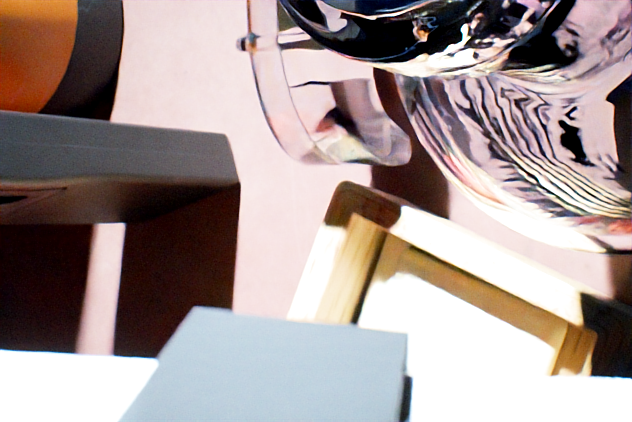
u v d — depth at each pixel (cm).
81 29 37.5
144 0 39.0
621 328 26.4
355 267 31.6
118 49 39.1
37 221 33.3
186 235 37.1
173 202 35.9
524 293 27.8
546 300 27.4
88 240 39.3
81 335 39.0
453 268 30.7
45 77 36.8
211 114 37.0
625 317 26.4
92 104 39.4
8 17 34.7
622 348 26.3
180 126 37.7
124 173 31.2
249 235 35.8
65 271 39.7
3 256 41.4
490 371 29.5
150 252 37.8
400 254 31.4
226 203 36.4
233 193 36.3
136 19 39.1
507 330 29.4
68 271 39.6
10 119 28.1
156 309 37.4
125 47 39.3
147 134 32.7
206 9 37.6
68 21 37.0
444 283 30.5
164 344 37.1
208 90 37.2
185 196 35.5
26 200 29.8
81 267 39.3
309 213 34.7
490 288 29.9
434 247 29.2
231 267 36.0
